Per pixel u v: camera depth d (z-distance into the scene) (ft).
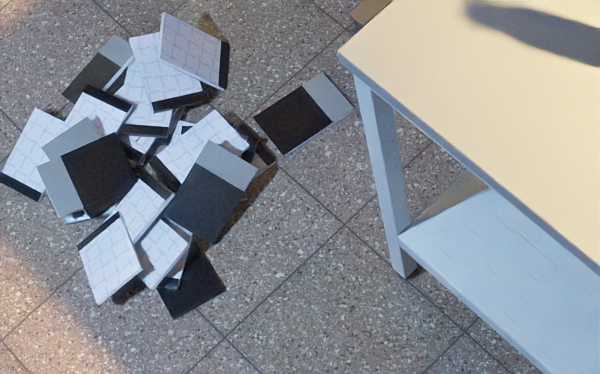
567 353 6.056
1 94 8.149
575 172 4.489
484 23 4.827
